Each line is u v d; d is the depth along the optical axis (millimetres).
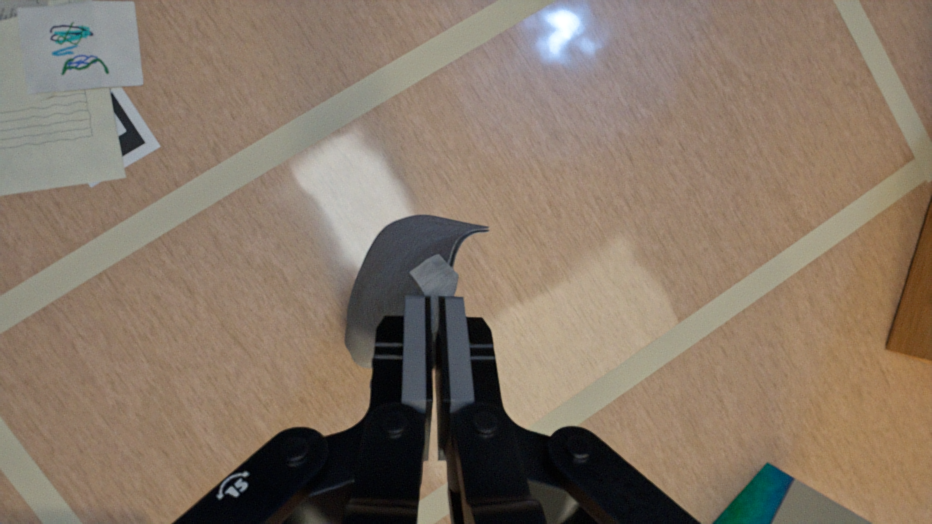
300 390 498
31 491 469
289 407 498
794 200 560
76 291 468
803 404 571
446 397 118
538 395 530
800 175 559
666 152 538
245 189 485
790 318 564
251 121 483
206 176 479
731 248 552
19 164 457
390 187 502
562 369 532
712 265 550
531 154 519
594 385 537
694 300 549
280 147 487
